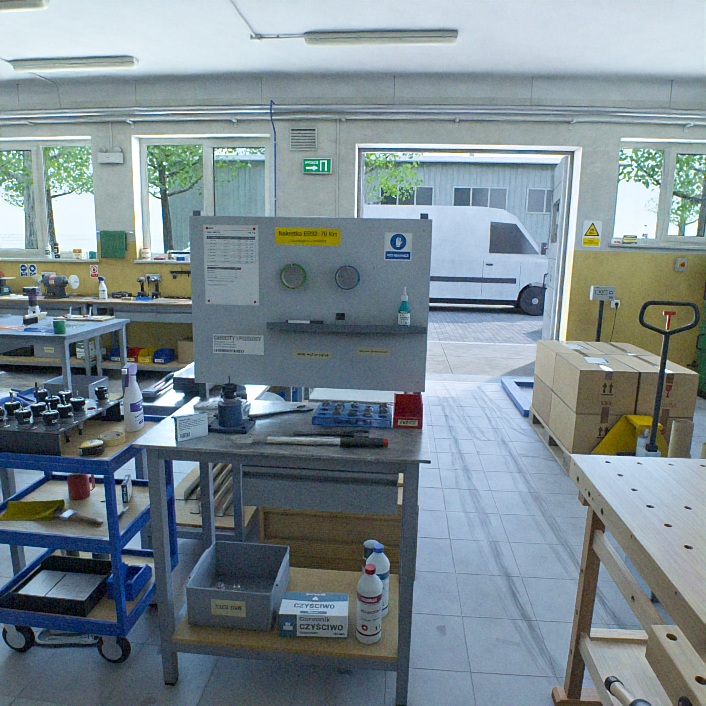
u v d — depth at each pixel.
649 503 1.398
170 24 4.188
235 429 1.714
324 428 1.784
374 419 1.800
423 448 1.623
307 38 4.358
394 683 1.843
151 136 6.007
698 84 5.281
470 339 9.026
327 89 5.675
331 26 4.208
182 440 1.641
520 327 10.559
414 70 5.240
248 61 5.060
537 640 2.061
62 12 3.938
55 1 3.749
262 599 1.784
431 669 1.911
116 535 1.723
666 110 5.246
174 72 5.401
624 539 1.292
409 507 1.600
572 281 5.842
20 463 1.698
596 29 4.093
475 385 5.986
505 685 1.838
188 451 1.629
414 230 1.919
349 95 5.674
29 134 6.040
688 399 3.449
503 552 2.678
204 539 2.154
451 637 2.075
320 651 1.725
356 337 2.010
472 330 10.029
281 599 1.950
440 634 2.091
